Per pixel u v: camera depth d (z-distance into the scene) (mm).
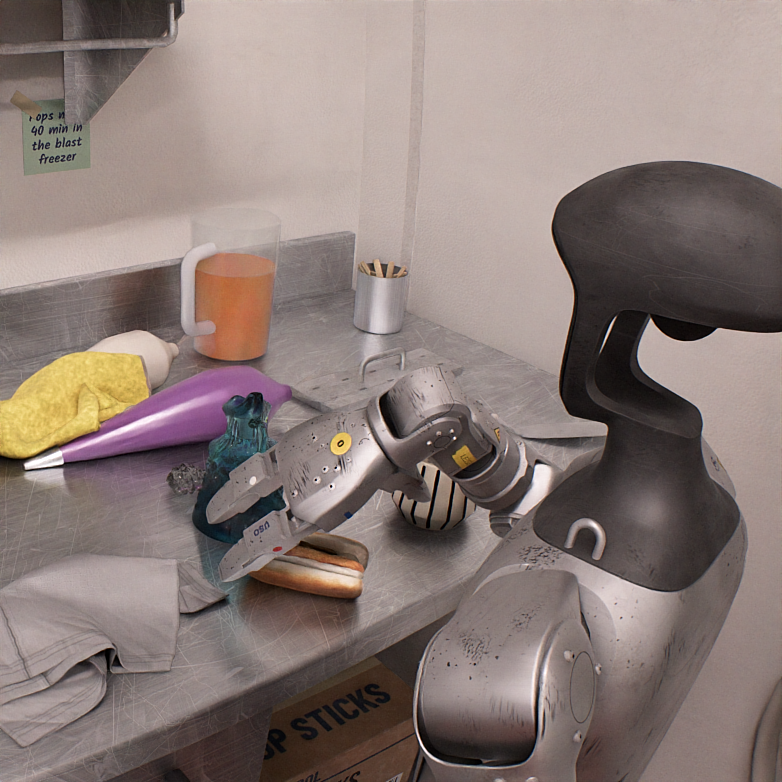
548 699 332
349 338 1301
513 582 403
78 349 1287
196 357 1249
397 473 668
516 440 679
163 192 1304
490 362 1203
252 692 651
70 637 675
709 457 498
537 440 981
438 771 370
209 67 1265
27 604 724
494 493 672
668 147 946
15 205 1204
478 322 1310
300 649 684
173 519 874
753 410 910
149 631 715
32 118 1169
